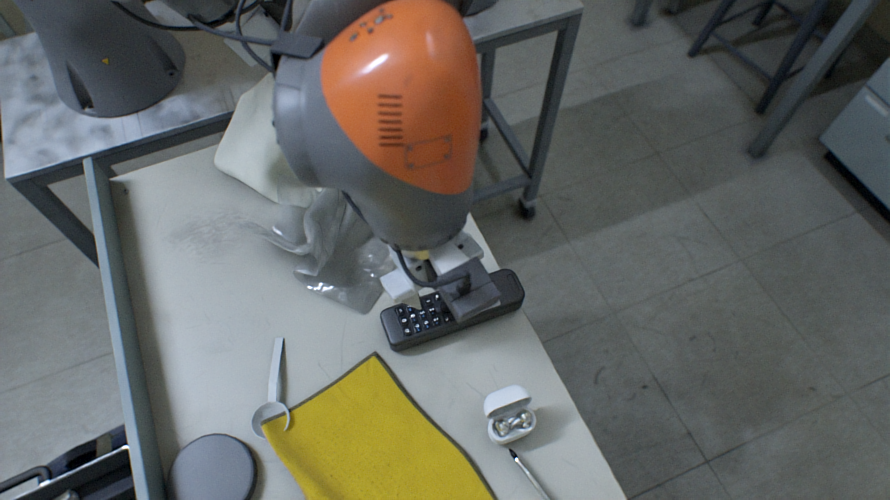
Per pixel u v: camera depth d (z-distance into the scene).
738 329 1.662
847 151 1.791
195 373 0.665
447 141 0.410
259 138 0.748
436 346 0.677
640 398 1.570
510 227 1.843
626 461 1.491
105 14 0.950
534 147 1.590
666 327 1.669
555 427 0.629
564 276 1.755
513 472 0.607
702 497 1.446
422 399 0.647
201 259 0.739
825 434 1.516
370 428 0.628
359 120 0.395
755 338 1.648
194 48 1.151
